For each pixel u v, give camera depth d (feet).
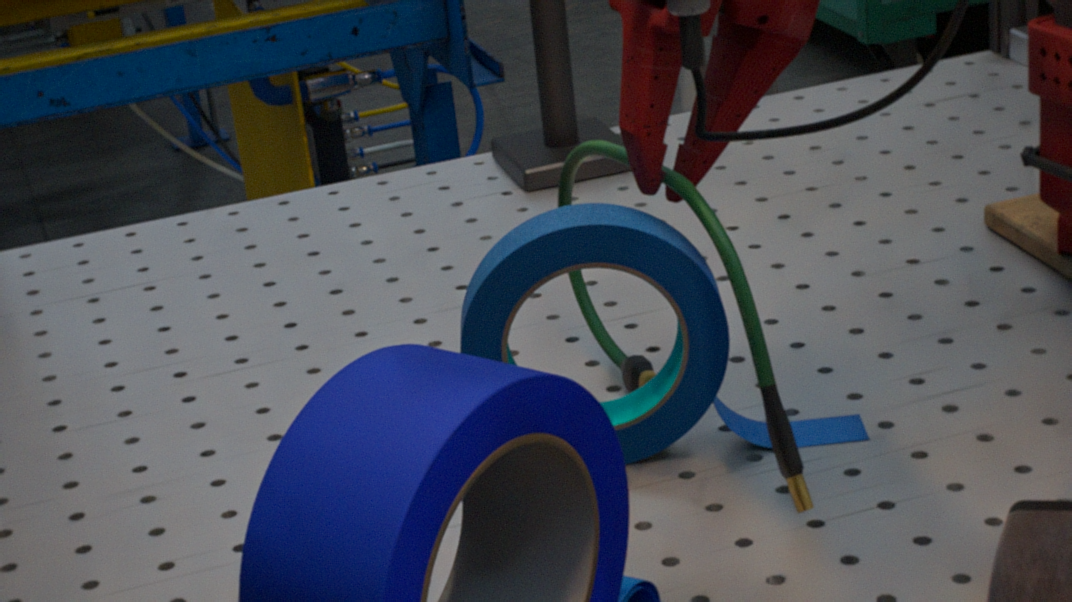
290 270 2.943
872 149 3.163
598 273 2.810
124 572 2.170
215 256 3.029
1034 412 2.292
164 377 2.635
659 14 2.077
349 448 1.617
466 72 4.931
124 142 11.364
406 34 4.963
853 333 2.557
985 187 2.960
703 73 4.631
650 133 2.152
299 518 1.609
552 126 3.194
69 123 11.824
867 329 2.546
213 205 10.214
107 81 4.748
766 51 2.164
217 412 2.519
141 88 4.783
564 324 2.659
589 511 1.794
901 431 2.283
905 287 2.655
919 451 2.237
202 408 2.535
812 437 2.290
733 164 3.166
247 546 1.634
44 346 2.775
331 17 4.881
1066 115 2.445
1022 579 1.789
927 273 2.690
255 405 2.527
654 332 2.605
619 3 2.154
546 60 3.147
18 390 2.646
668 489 2.214
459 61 4.972
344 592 1.572
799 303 2.643
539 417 1.693
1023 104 3.288
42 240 9.996
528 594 1.839
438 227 3.044
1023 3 3.497
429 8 4.959
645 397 2.277
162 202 10.339
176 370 2.652
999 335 2.489
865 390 2.388
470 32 12.761
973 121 3.236
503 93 11.475
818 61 11.412
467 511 1.888
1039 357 2.421
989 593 1.779
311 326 2.742
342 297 2.826
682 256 2.168
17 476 2.412
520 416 1.669
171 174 10.746
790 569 2.034
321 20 4.875
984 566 2.001
